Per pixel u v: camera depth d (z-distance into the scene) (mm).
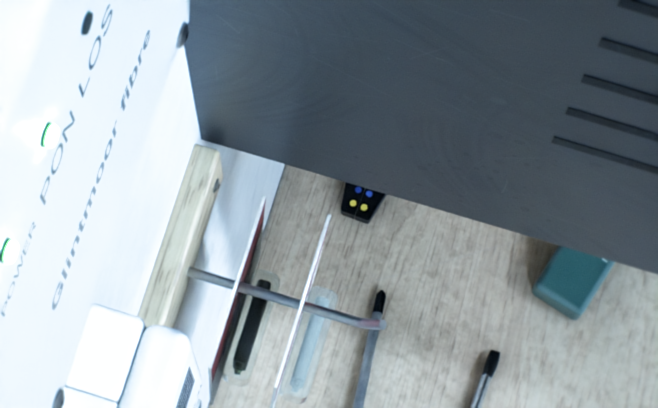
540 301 1034
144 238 603
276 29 525
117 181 350
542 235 653
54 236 305
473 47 490
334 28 509
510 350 1026
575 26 452
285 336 1027
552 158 563
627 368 1023
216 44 555
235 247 913
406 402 1018
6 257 269
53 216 299
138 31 326
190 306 793
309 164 657
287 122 614
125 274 585
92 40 289
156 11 337
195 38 556
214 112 629
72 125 293
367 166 636
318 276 1037
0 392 299
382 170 635
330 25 508
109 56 306
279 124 619
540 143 552
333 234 1043
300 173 1053
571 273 1013
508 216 643
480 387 1011
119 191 355
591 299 1012
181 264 644
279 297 659
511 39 475
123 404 508
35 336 313
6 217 265
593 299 1034
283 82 572
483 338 1028
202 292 824
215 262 841
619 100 494
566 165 565
